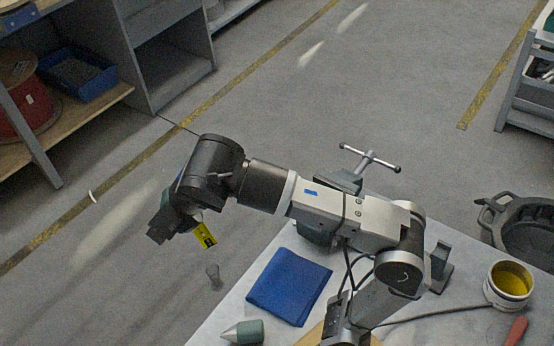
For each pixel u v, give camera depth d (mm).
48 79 2627
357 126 2661
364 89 2891
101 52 2611
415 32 3324
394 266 560
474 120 2675
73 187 2391
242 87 2931
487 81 2919
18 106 2269
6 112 2009
